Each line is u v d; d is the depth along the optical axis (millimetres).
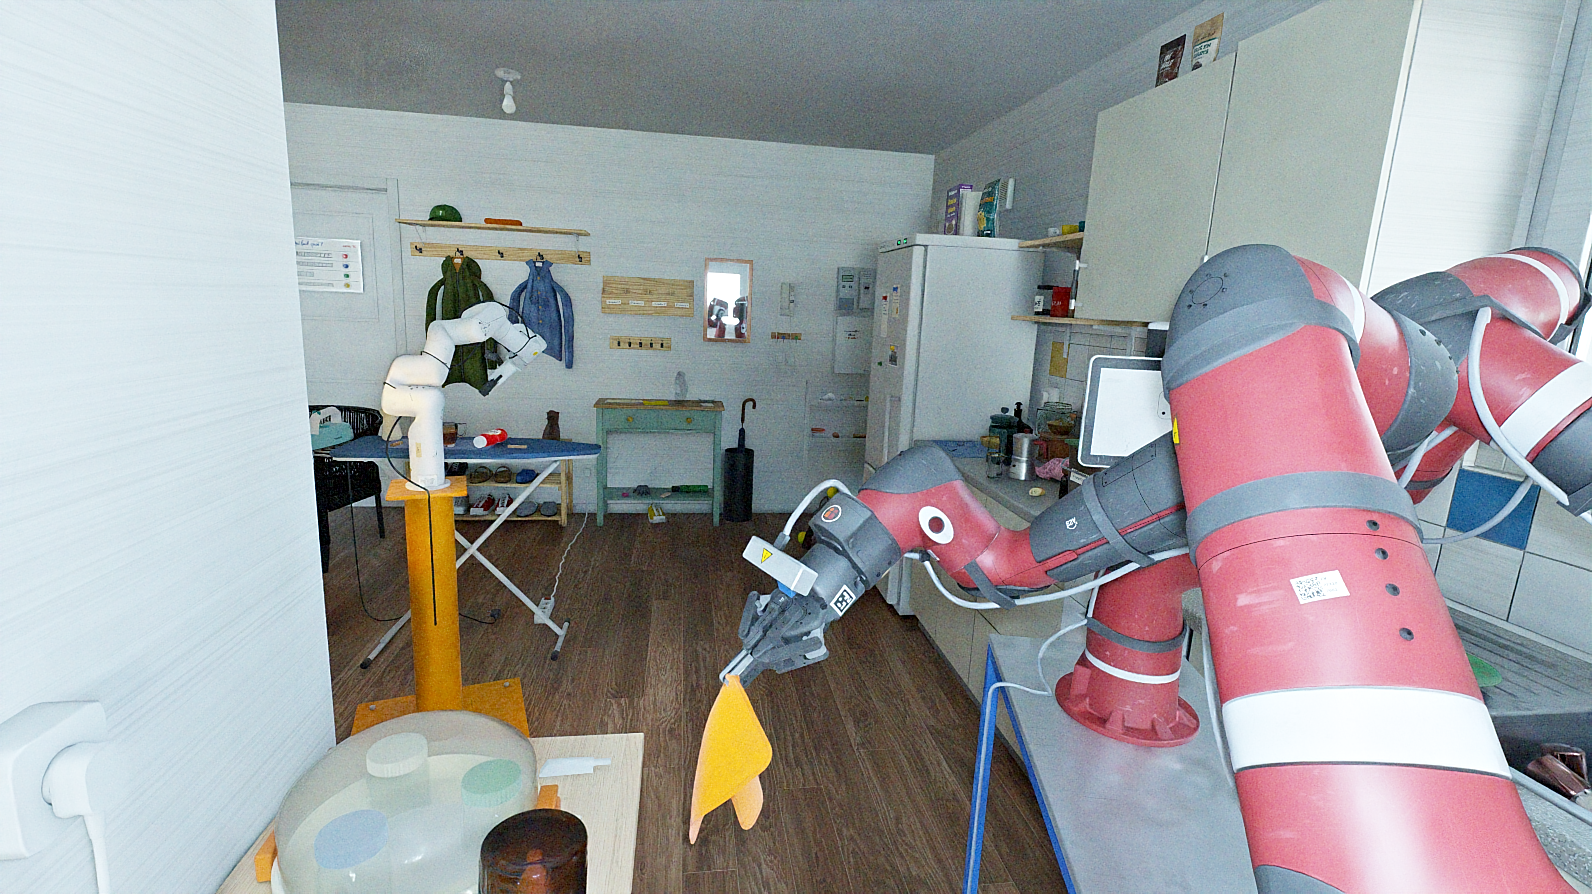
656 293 4688
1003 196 3659
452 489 2210
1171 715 1078
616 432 4832
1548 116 1395
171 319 659
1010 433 2713
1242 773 348
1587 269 1340
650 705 2622
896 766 2338
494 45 3043
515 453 2748
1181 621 1071
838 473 5123
